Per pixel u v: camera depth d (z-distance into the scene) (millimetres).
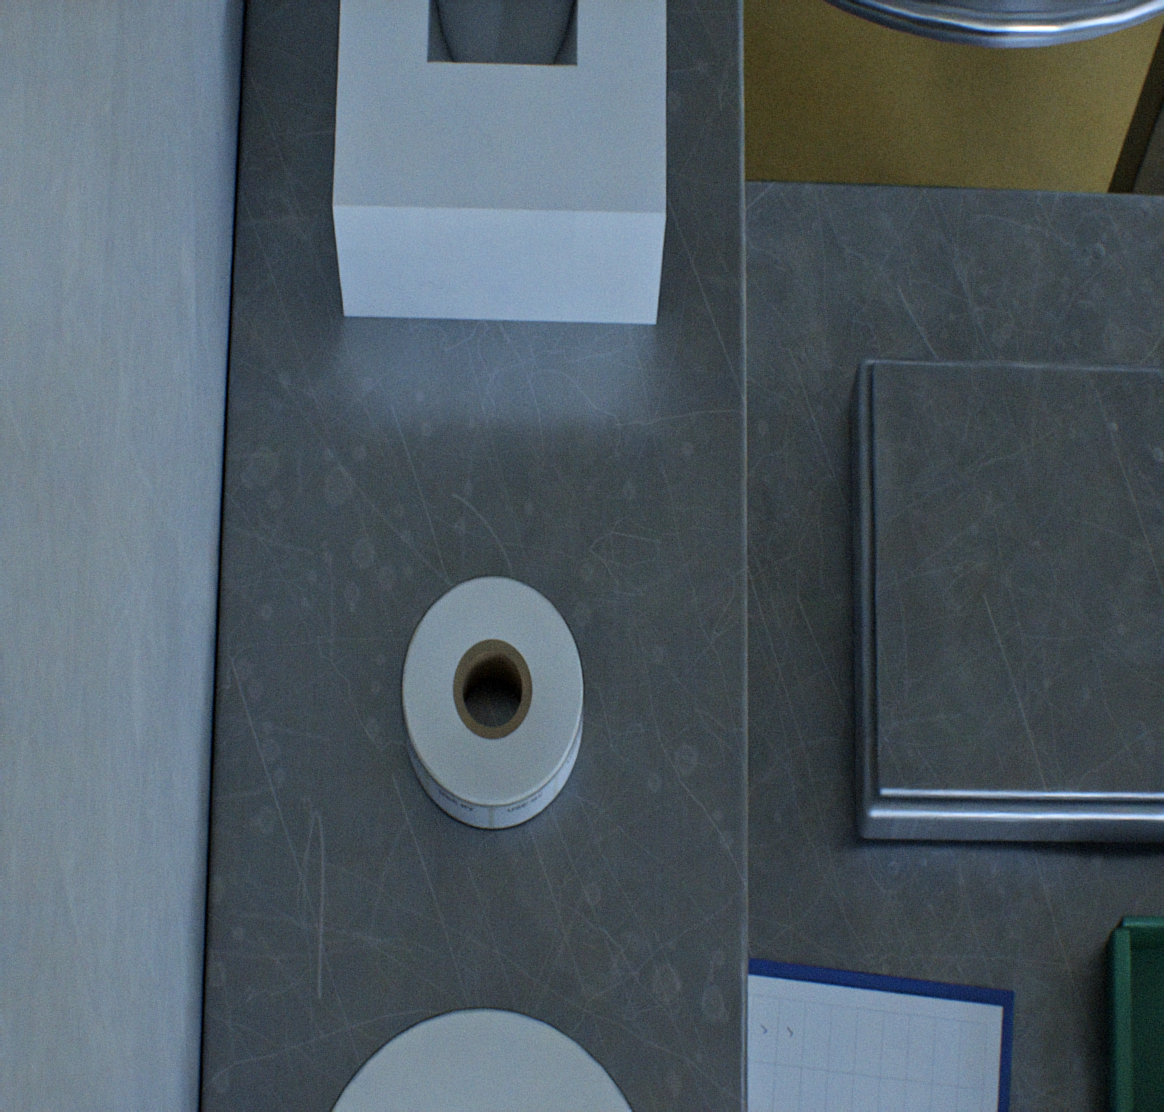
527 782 1076
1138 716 1653
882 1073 1659
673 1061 1077
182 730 1015
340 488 1130
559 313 1143
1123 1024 1621
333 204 1072
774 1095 1656
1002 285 1783
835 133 2729
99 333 805
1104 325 1778
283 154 1164
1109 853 1697
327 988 1082
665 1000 1083
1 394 655
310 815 1098
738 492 1132
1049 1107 1659
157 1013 951
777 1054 1661
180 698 1008
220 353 1122
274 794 1100
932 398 1698
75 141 755
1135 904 1689
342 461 1133
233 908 1089
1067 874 1693
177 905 1005
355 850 1095
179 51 973
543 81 1085
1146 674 1659
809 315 1777
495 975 1084
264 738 1105
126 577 867
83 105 767
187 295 1011
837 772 1707
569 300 1133
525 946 1087
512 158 1077
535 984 1084
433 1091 1009
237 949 1085
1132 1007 1669
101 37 797
